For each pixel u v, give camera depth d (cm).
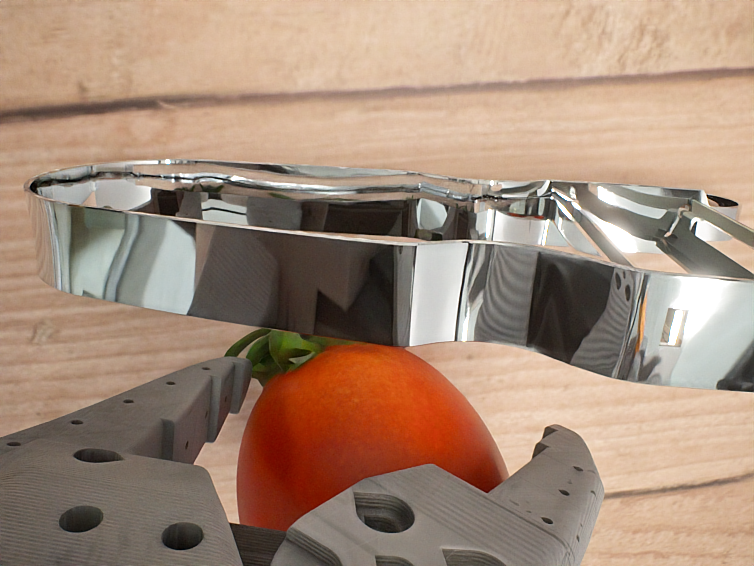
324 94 13.1
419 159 13.7
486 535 5.3
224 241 8.2
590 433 16.6
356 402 10.4
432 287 8.0
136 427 8.5
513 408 16.1
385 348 11.9
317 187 13.2
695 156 14.3
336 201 13.2
